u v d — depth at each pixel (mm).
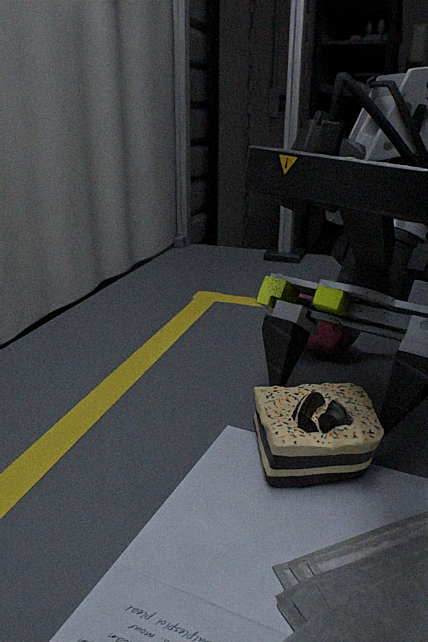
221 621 246
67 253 636
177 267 810
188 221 930
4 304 535
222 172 1686
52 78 563
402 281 368
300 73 753
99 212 711
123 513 314
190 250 910
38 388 455
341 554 277
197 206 1348
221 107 1596
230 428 400
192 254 885
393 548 276
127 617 248
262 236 2347
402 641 224
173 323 596
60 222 615
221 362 505
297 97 766
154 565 277
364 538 291
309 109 3116
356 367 497
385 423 346
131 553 285
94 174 686
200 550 287
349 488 336
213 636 239
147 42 755
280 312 403
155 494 330
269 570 275
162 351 527
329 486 338
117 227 747
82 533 298
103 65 660
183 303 659
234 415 417
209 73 1266
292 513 315
